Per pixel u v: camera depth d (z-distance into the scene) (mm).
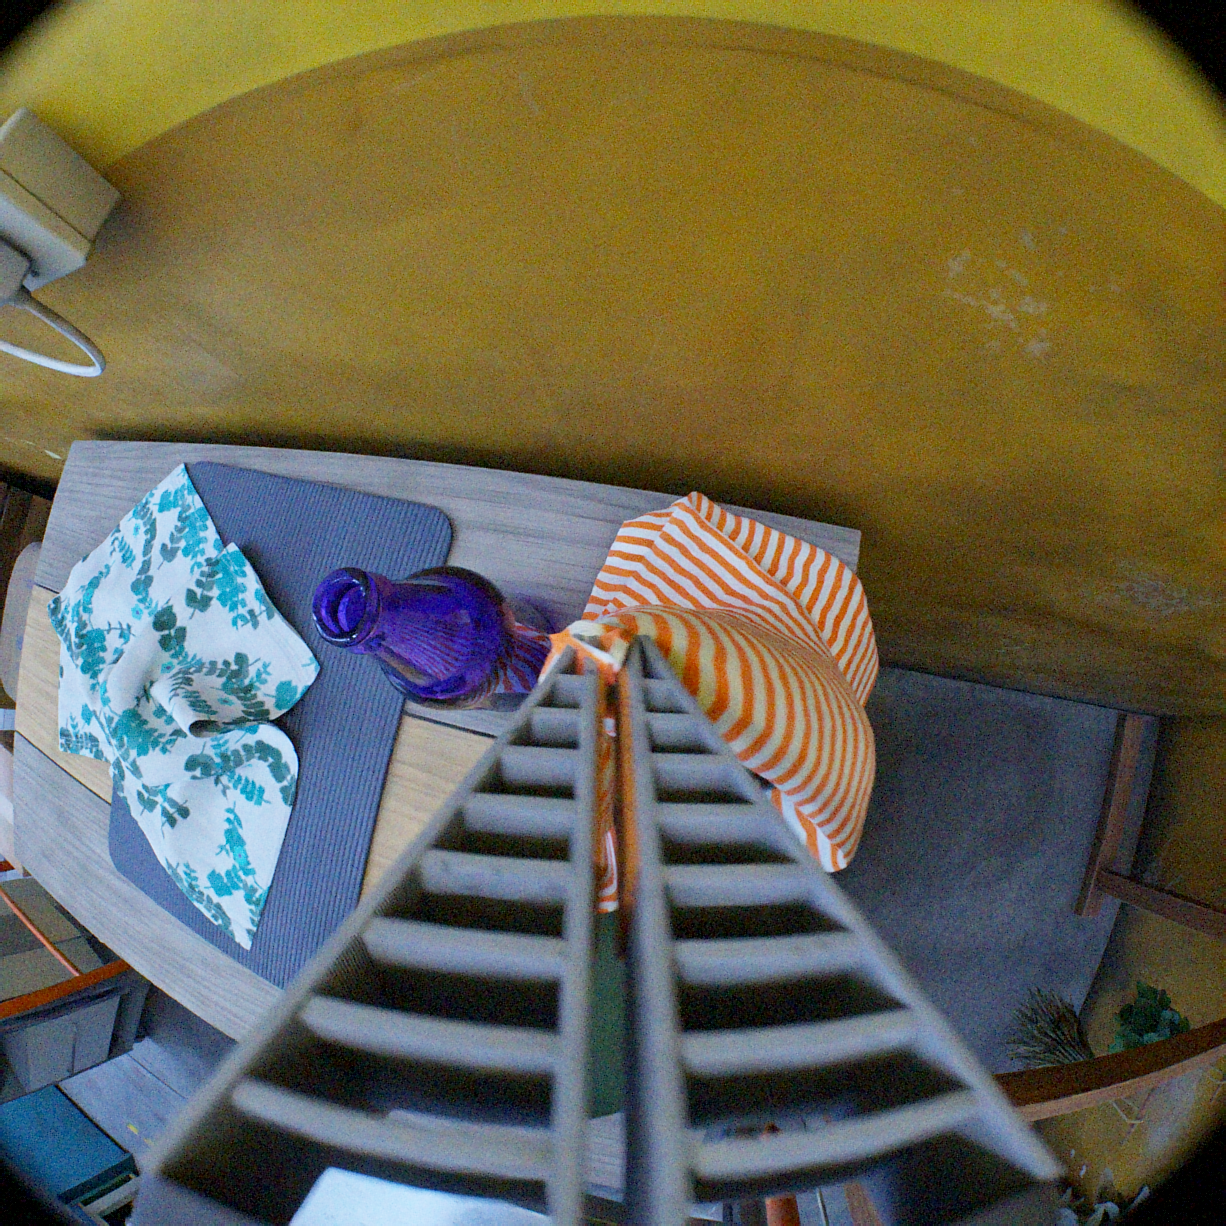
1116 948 855
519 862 53
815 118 108
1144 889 723
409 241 194
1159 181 69
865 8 69
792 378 242
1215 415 135
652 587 362
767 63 95
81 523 478
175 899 394
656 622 135
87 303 234
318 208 173
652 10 86
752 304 199
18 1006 485
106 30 62
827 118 107
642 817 60
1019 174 97
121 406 421
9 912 826
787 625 318
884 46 78
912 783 1056
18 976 697
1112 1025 730
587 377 285
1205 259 80
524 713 78
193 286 227
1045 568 369
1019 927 958
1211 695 604
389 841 380
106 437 536
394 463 420
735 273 184
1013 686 1016
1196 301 96
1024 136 85
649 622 132
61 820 435
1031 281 134
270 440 477
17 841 447
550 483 399
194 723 350
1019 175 98
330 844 381
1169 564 276
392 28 94
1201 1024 452
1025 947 945
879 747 1078
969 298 155
